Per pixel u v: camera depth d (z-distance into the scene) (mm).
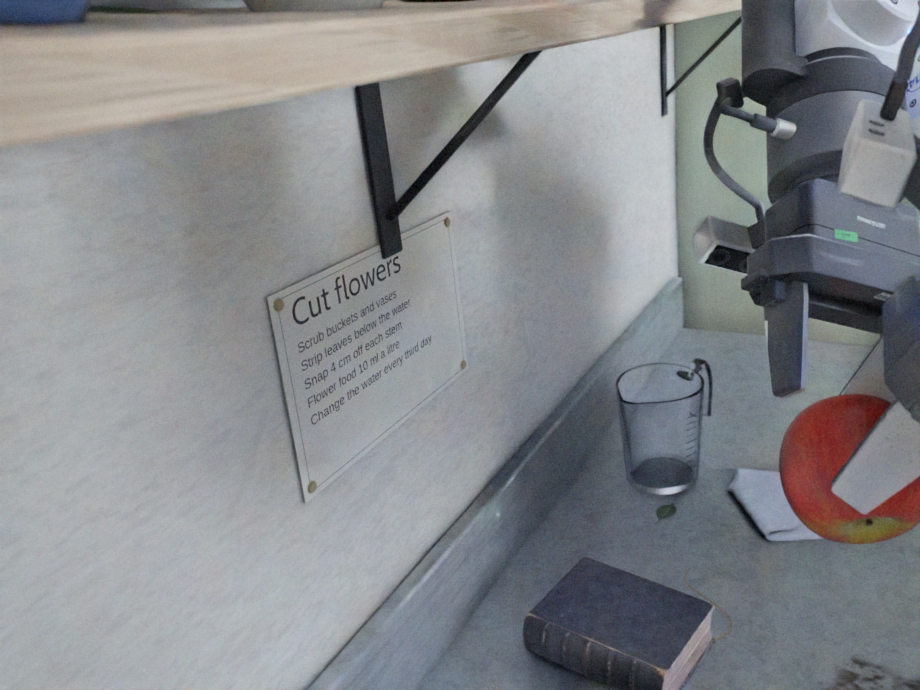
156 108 228
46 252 418
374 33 310
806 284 474
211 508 526
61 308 427
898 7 520
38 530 428
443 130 732
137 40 222
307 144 577
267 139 543
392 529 709
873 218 502
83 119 210
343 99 608
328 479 623
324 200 597
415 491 737
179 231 486
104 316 448
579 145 1015
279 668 597
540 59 898
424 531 757
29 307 413
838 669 738
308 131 577
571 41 474
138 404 471
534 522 930
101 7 392
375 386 666
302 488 598
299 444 590
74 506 443
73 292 432
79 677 458
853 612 802
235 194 522
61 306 427
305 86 279
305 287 582
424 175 632
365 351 650
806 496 437
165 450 490
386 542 703
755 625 789
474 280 801
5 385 407
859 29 535
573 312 1038
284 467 582
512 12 407
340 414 629
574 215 1016
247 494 552
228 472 536
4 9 259
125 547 473
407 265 692
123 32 223
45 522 431
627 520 944
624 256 1200
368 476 671
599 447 1093
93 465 450
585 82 1018
